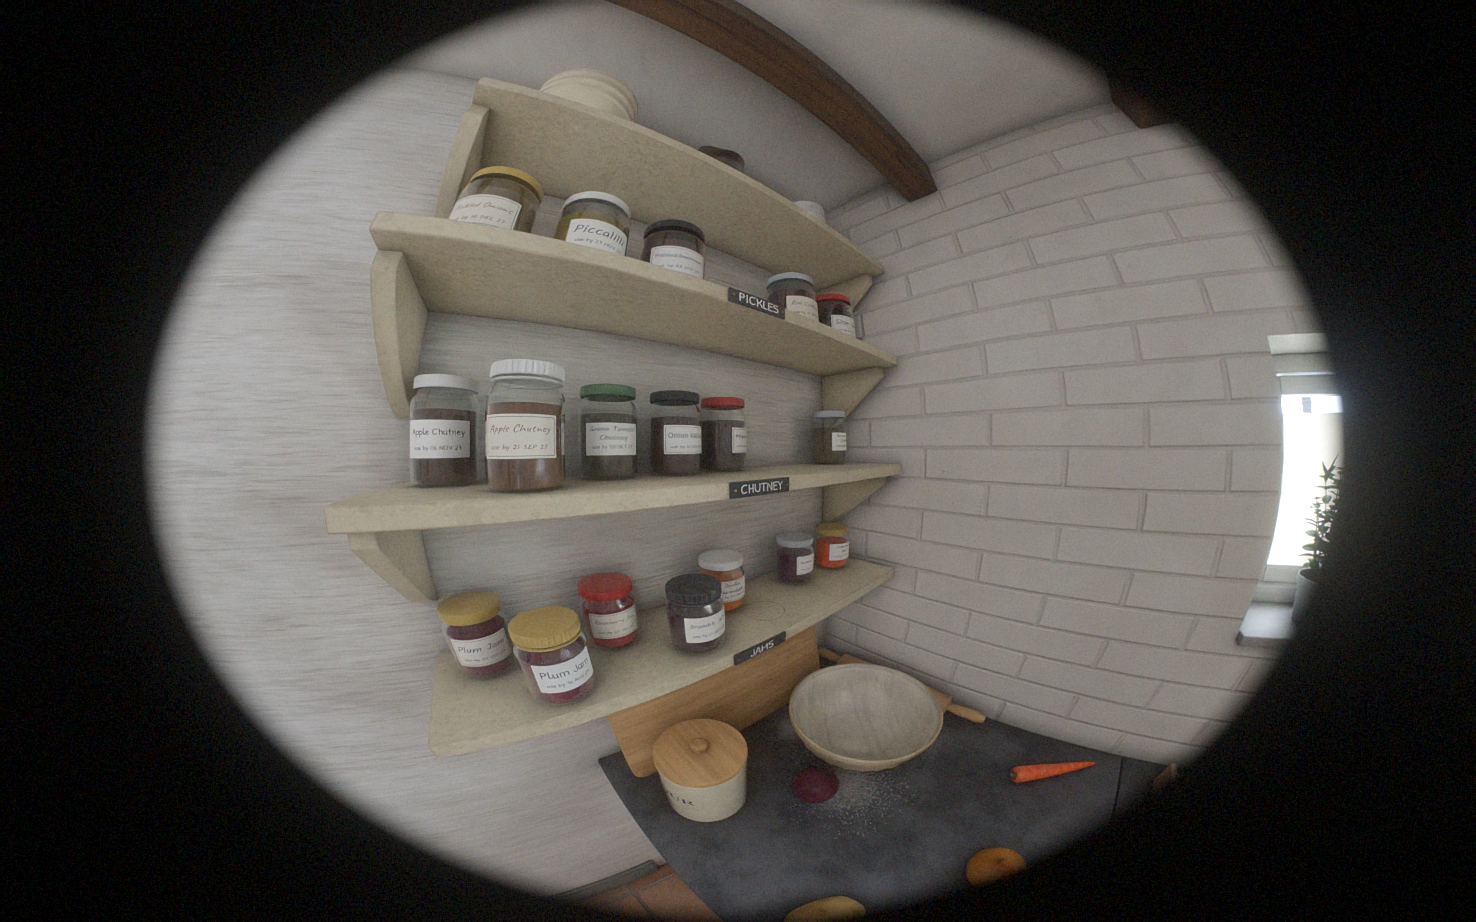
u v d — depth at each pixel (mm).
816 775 287
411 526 155
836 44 195
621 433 326
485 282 226
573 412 376
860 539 662
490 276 218
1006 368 438
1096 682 278
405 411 249
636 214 391
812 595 479
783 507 614
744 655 328
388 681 204
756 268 570
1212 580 194
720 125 393
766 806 264
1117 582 300
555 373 238
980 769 273
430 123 184
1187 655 187
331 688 156
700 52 220
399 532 201
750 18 136
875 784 289
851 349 482
